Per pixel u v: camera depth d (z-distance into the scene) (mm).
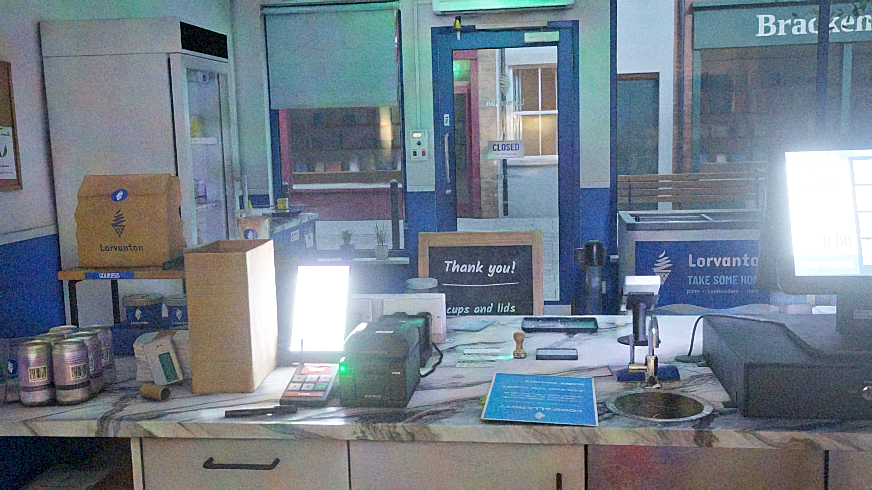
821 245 1535
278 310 5249
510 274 3741
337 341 1969
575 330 2225
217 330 1768
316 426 1579
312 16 6065
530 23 5813
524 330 2244
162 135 3779
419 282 2289
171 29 3713
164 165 3796
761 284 1717
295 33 6095
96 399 1773
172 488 1655
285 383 1843
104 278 2061
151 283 3875
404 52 5973
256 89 6138
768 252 1684
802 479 1502
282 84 6159
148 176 2140
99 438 2280
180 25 3738
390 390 1648
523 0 5639
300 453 1613
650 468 1533
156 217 2096
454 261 3770
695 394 1689
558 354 1974
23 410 1717
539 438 1529
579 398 1674
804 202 1557
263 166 6205
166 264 2057
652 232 5210
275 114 6247
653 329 1652
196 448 1638
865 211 1541
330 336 1975
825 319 1855
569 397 1680
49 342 1751
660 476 1533
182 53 3777
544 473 1559
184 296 2174
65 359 1720
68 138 3835
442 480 1585
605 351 2031
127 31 3739
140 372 1887
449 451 1576
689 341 2105
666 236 5203
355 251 6303
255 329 1808
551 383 1770
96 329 1858
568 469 1552
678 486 1531
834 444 1466
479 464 1572
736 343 1671
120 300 3904
